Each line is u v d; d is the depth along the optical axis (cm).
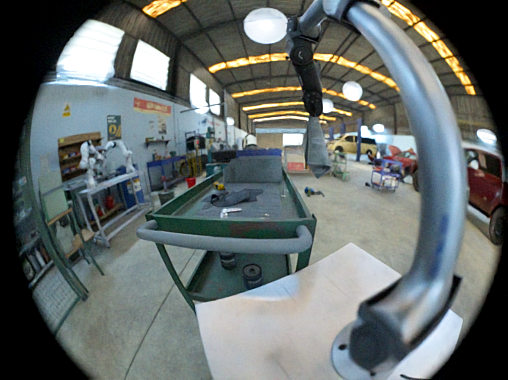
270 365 10.1
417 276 5.4
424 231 5.7
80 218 106.0
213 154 303.7
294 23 16.1
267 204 46.8
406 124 723.9
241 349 12.4
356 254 27.9
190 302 44.7
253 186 67.1
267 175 73.4
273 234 30.2
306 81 32.3
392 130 925.2
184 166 462.4
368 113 1242.4
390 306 5.7
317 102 38.2
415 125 5.6
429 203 5.3
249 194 52.7
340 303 17.7
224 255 56.8
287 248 21.3
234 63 625.7
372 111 1158.2
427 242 5.2
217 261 65.6
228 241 22.4
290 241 21.8
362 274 22.3
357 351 5.3
